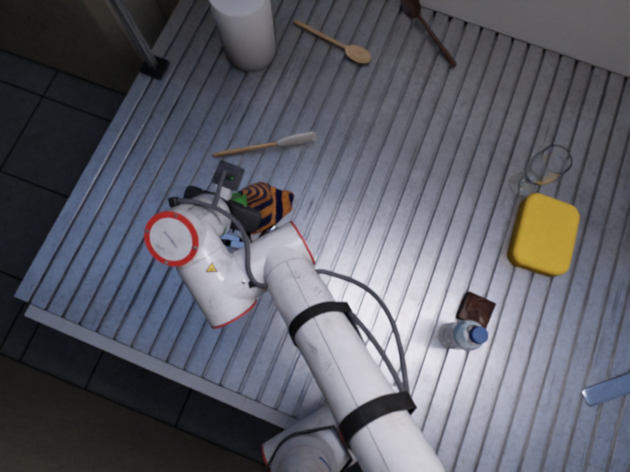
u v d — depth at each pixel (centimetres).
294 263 60.7
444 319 104.3
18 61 205.6
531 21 114.7
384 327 103.8
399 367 102.9
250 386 100.5
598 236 109.2
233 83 118.0
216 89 117.5
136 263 106.7
